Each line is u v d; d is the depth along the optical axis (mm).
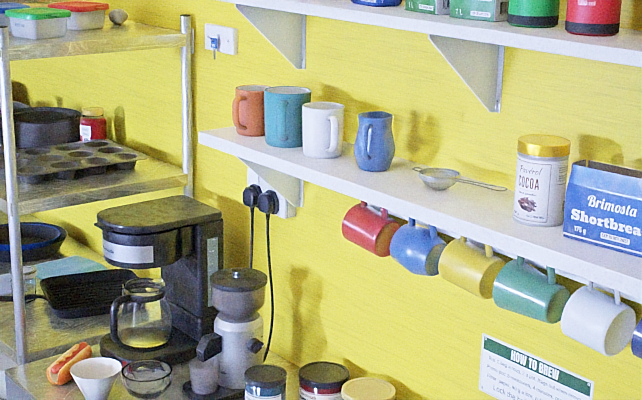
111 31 2508
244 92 2131
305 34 2178
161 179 2552
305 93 2047
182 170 2623
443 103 1893
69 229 3279
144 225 2255
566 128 1683
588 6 1453
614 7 1455
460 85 1853
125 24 2649
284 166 1971
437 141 1921
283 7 1897
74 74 3078
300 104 2044
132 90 2813
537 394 1821
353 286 2185
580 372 1739
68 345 2490
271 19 2127
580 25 1464
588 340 1603
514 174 1786
